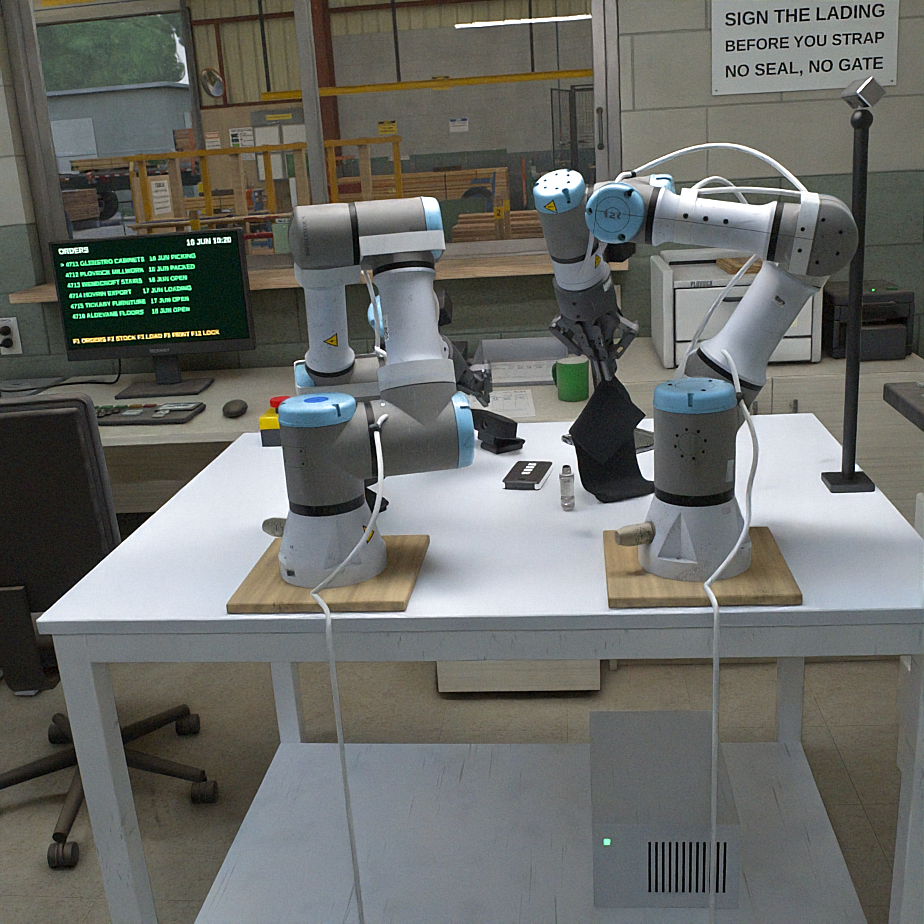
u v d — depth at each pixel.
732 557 1.097
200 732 2.568
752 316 1.183
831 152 2.861
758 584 1.118
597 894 1.555
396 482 1.587
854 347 1.375
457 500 1.488
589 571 1.214
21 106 3.088
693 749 1.690
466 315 3.089
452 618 1.122
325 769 1.968
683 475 1.124
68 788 2.362
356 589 1.174
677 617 1.096
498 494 1.502
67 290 2.873
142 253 2.840
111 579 1.281
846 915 1.507
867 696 2.527
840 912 1.514
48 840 2.177
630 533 1.154
